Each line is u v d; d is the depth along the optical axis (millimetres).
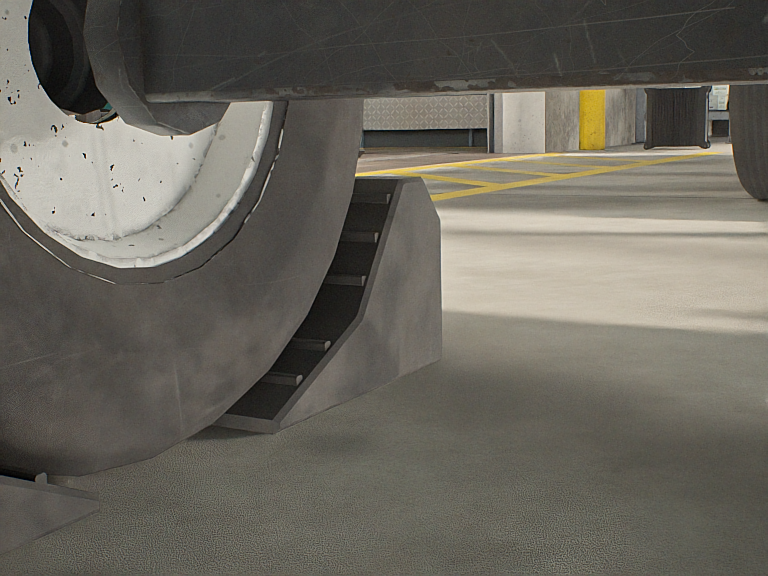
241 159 591
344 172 647
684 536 432
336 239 648
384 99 6155
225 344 554
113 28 457
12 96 484
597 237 1475
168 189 572
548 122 4727
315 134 619
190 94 460
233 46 445
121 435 498
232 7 442
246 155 592
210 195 580
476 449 551
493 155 4576
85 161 524
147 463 541
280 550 427
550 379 692
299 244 606
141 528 454
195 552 428
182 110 495
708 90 4664
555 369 719
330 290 672
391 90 411
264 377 617
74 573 410
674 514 456
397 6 404
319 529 448
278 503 480
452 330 858
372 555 420
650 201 2044
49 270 460
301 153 613
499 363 740
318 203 620
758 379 680
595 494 482
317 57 425
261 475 518
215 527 453
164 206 569
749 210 1815
